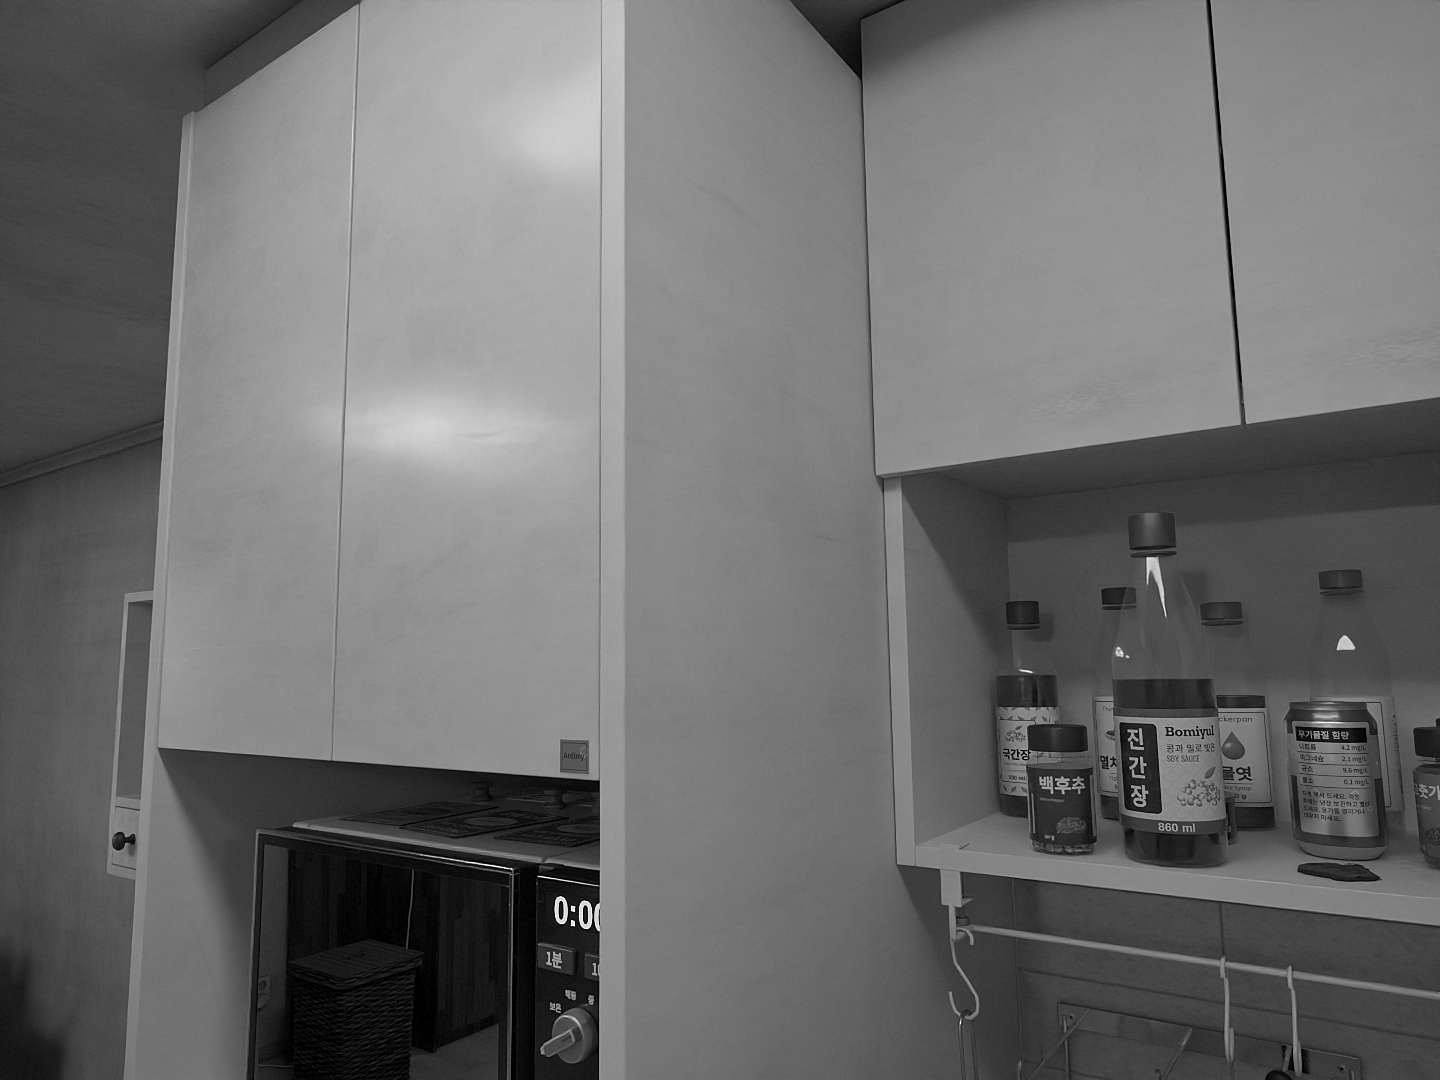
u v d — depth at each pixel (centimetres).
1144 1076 98.9
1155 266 74.1
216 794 91.7
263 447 81.7
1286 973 70.3
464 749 63.5
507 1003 66.0
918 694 86.3
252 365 84.1
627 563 56.9
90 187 122.3
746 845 64.9
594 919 62.3
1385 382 64.8
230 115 90.8
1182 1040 95.6
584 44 63.3
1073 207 78.2
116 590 245.0
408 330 71.4
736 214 70.6
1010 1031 104.3
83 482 262.8
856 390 85.2
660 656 58.8
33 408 222.4
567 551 59.8
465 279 68.1
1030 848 80.9
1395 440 84.0
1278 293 69.0
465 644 64.4
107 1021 226.3
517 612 61.8
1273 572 95.3
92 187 122.3
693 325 64.7
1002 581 108.6
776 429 72.9
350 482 73.9
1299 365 67.8
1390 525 90.2
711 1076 59.6
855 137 89.5
